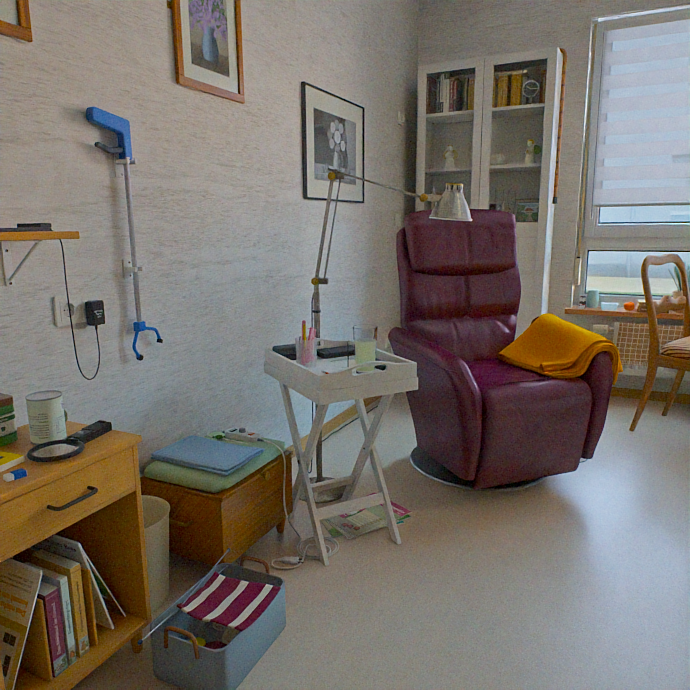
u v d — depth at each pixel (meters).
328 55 2.760
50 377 1.552
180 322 1.989
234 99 2.125
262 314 2.436
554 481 2.465
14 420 1.352
